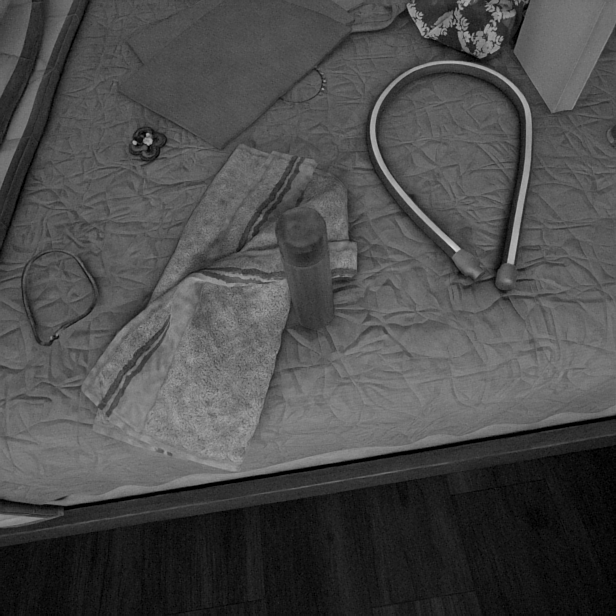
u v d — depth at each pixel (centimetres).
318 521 88.7
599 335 39.3
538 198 46.8
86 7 74.2
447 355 39.6
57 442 39.7
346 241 43.6
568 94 50.5
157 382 38.3
